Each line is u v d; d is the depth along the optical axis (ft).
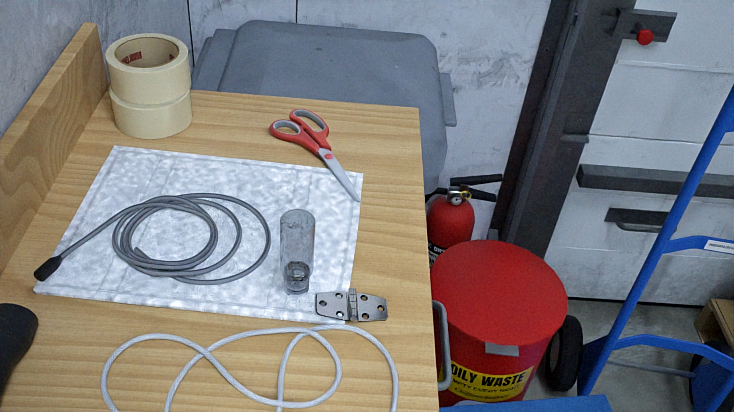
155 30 4.262
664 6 4.792
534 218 6.113
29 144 2.496
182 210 2.636
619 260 6.459
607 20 4.800
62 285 2.330
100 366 2.127
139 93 2.882
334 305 2.351
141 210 2.609
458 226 5.729
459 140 5.803
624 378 6.213
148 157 2.886
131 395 2.061
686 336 6.649
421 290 2.477
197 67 4.449
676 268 6.519
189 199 2.678
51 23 2.784
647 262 4.609
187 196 2.696
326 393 2.104
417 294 2.461
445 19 5.081
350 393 2.131
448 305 4.878
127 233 2.516
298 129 3.092
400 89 4.194
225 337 2.249
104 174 2.776
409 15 5.064
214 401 2.070
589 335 6.554
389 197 2.848
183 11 4.928
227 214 2.650
